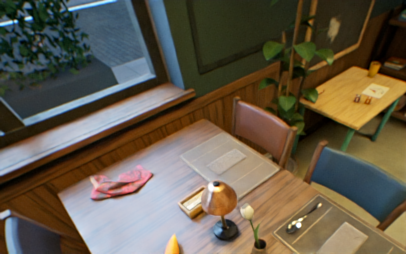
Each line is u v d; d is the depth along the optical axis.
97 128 0.866
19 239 0.623
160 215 0.767
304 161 1.995
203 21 0.888
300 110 1.679
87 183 0.872
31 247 0.642
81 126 0.878
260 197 0.797
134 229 0.737
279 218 0.741
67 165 0.868
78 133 0.851
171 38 0.851
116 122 0.885
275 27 1.143
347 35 1.598
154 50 0.955
